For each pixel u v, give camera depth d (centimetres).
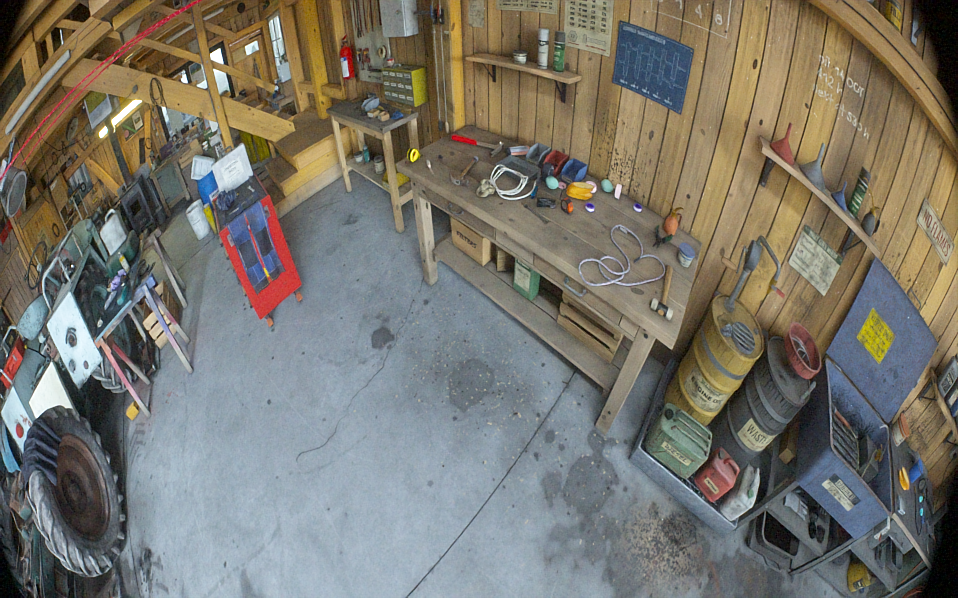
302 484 160.4
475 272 221.9
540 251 143.6
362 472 167.4
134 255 178.1
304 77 431.4
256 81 308.9
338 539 143.0
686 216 145.5
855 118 46.1
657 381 192.9
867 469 53.8
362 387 202.0
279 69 413.1
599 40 135.7
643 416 179.0
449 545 143.7
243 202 188.9
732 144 108.0
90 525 71.7
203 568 116.0
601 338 168.8
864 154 47.4
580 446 172.3
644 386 191.8
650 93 130.3
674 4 97.1
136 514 120.0
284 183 325.9
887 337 50.1
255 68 489.4
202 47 221.6
